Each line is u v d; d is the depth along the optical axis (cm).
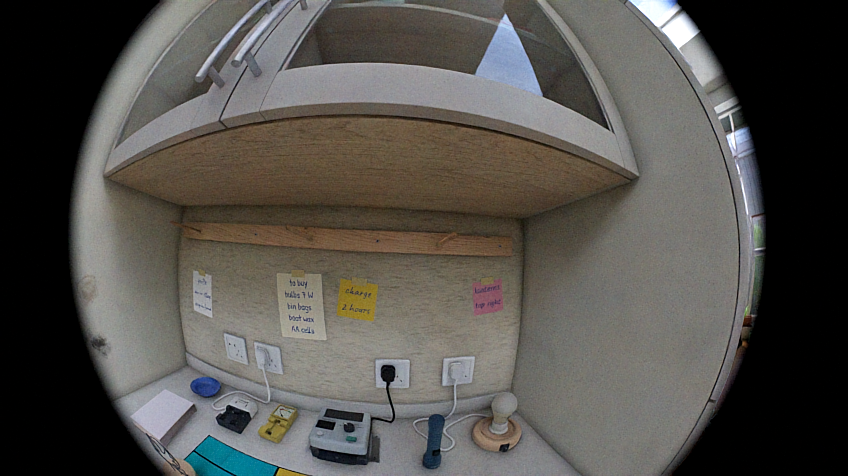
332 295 47.7
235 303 43.4
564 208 39.7
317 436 26.9
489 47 29.9
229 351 40.3
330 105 15.2
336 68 15.4
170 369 26.1
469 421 42.5
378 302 49.0
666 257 15.5
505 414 33.3
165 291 33.2
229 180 28.7
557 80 33.6
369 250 48.3
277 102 14.3
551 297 42.0
